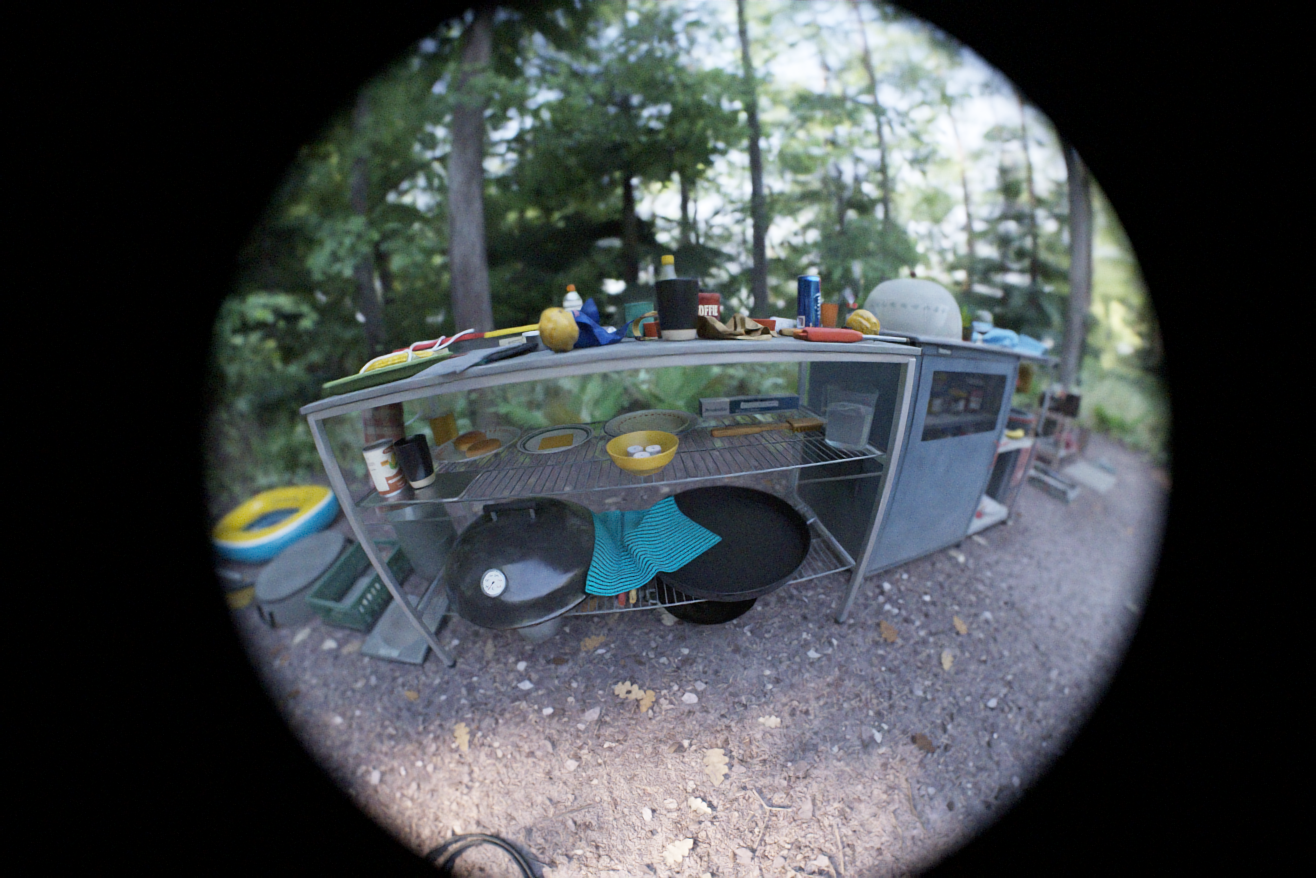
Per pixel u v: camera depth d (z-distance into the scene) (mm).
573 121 1934
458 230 1759
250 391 1536
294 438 1789
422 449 520
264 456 1502
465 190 1667
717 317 785
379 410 580
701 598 678
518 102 1543
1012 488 1318
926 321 691
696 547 848
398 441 513
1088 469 1340
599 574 724
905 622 756
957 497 853
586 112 1811
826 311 1002
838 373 971
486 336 664
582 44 1667
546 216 6718
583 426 815
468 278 1943
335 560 795
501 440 779
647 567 734
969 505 891
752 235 2831
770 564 770
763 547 835
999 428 781
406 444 488
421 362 459
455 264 1867
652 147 2726
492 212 4894
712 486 1088
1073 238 1373
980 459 810
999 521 1087
